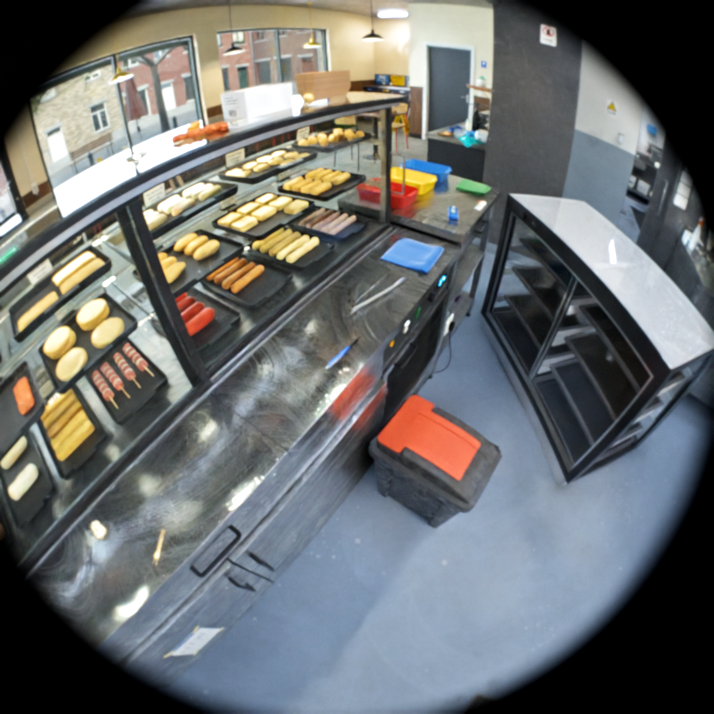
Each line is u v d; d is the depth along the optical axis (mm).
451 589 1119
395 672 873
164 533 588
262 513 788
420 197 1503
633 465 1339
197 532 596
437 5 3623
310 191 1189
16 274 347
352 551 1286
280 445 743
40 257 377
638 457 1363
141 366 891
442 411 1173
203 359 930
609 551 1053
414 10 3912
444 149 2494
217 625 819
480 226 1563
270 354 931
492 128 2092
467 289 2450
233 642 977
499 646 881
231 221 1031
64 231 398
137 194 486
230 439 754
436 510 1209
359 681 855
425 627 1011
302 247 1244
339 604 1118
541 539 1201
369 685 837
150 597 482
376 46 6158
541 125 1826
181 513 624
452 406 1771
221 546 680
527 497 1363
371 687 829
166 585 517
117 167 546
